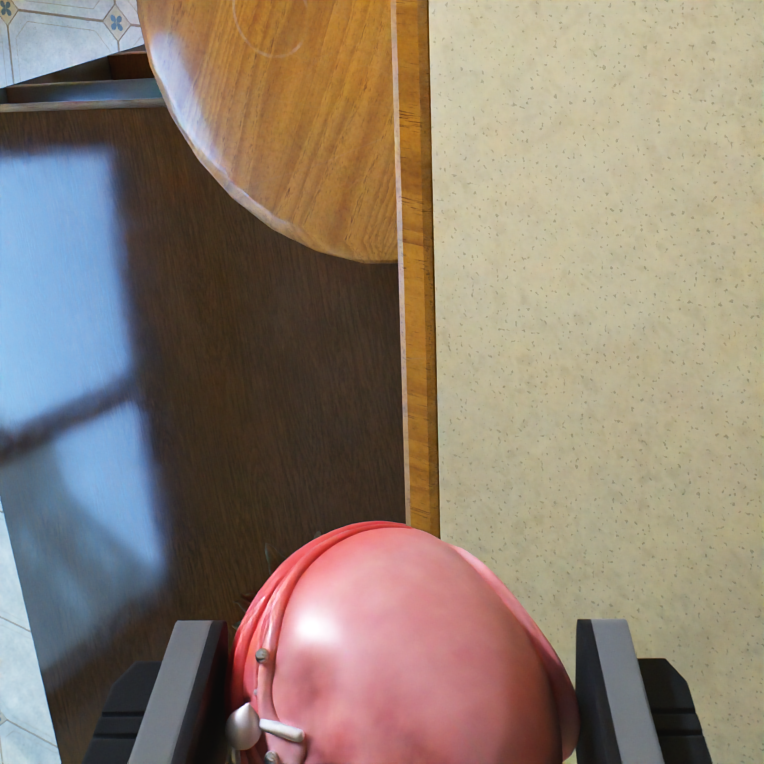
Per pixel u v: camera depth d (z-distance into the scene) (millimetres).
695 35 345
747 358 358
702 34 344
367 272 1038
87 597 1334
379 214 780
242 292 1117
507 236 391
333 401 1089
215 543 1209
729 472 369
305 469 1125
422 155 401
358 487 1096
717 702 389
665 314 369
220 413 1166
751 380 359
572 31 364
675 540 384
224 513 1193
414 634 159
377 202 779
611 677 160
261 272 1100
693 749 153
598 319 381
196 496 1209
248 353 1130
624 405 383
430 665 155
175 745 147
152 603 1279
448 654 157
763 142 342
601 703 155
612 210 370
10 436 1341
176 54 839
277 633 165
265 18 798
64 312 1250
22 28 1852
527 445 405
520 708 154
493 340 403
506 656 160
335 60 777
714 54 343
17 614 2191
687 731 156
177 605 1259
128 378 1222
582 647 169
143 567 1274
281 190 817
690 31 345
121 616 1310
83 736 1394
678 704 161
